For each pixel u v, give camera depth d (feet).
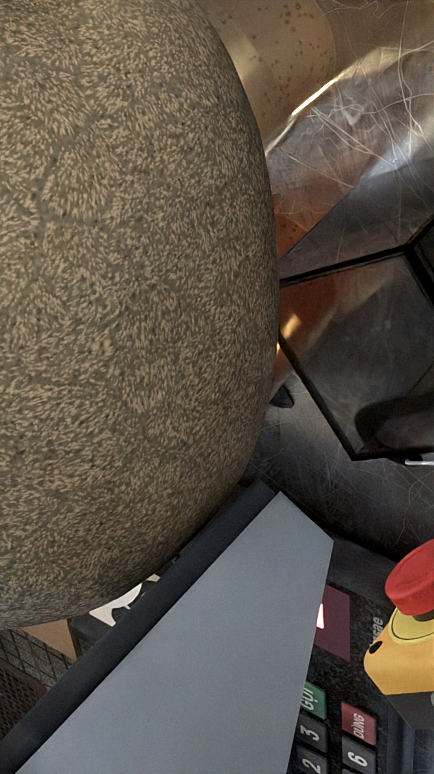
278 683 0.279
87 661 0.266
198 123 0.274
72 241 0.249
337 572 2.049
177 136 0.269
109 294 0.255
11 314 0.245
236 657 0.278
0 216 0.241
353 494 2.043
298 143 1.656
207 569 0.296
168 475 0.285
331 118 1.596
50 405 0.255
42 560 0.277
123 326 0.259
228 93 0.287
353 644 2.136
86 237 0.251
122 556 0.291
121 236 0.256
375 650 1.853
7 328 0.246
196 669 0.268
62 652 10.345
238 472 0.318
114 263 0.255
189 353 0.277
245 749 0.260
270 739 0.266
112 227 0.254
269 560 0.308
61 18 0.263
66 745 0.235
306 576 0.311
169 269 0.266
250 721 0.266
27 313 0.246
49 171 0.246
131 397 0.267
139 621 0.280
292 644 0.291
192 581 0.296
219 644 0.277
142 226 0.260
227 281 0.284
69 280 0.249
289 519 0.324
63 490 0.267
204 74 0.280
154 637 0.268
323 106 1.592
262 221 0.297
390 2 1.435
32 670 11.971
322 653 2.215
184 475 0.290
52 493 0.266
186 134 0.270
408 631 1.824
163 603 0.287
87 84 0.257
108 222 0.254
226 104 0.285
